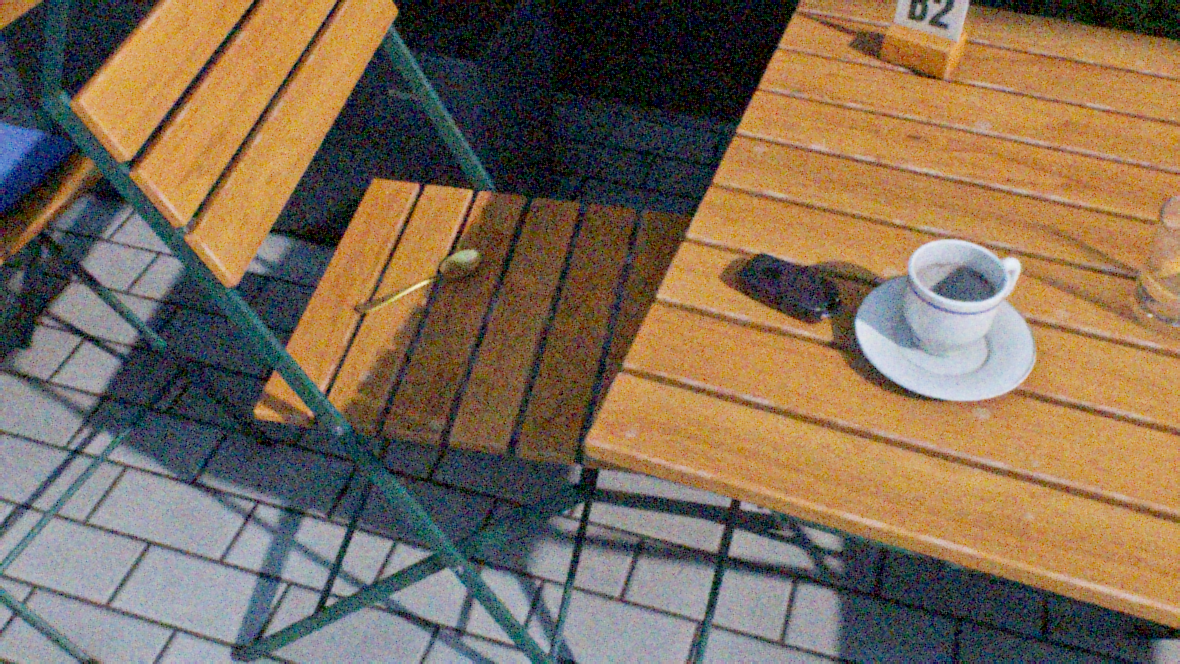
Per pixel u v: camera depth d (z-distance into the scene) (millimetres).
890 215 850
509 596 1455
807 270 786
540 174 1964
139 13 1699
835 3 1063
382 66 1628
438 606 1445
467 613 1438
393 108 1674
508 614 1173
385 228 1250
